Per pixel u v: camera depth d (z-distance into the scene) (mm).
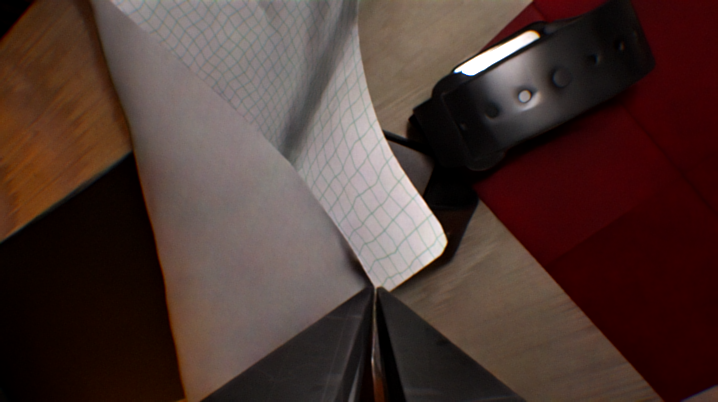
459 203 152
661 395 176
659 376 174
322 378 56
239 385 53
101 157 209
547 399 190
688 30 137
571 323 177
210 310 166
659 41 139
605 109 149
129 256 221
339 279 117
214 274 157
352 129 93
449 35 155
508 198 167
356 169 93
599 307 171
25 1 834
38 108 209
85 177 215
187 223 154
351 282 112
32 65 203
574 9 142
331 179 103
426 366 59
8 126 217
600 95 94
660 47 140
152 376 244
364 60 165
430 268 185
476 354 192
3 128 219
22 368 272
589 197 159
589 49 92
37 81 205
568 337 179
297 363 60
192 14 174
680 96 143
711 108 142
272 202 124
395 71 163
